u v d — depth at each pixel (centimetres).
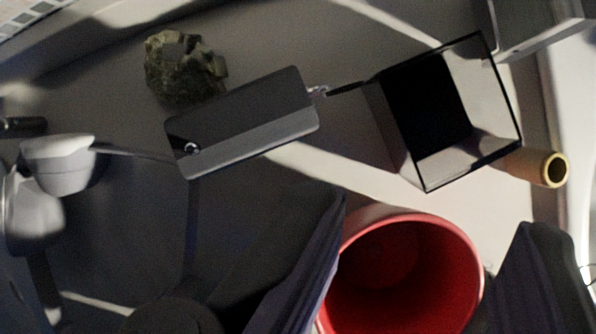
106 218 30.4
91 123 29.7
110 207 30.3
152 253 30.3
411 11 26.8
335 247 7.8
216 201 29.4
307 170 28.6
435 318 21.6
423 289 25.0
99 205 30.4
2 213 23.5
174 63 24.0
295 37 27.8
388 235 27.7
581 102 24.4
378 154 28.0
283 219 6.5
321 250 6.1
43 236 25.3
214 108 16.2
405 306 24.9
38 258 27.6
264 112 16.0
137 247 30.4
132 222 30.2
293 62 27.9
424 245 26.8
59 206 27.9
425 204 28.1
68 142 22.9
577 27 15.3
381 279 28.1
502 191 27.5
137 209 30.0
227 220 29.4
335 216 7.0
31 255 26.7
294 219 6.4
